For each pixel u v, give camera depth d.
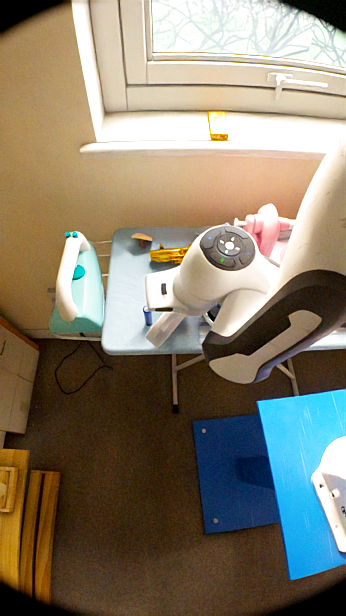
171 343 0.619
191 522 1.144
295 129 0.671
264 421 0.567
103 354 1.527
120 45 0.566
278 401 0.587
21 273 1.063
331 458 0.504
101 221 0.849
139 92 0.663
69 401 1.401
